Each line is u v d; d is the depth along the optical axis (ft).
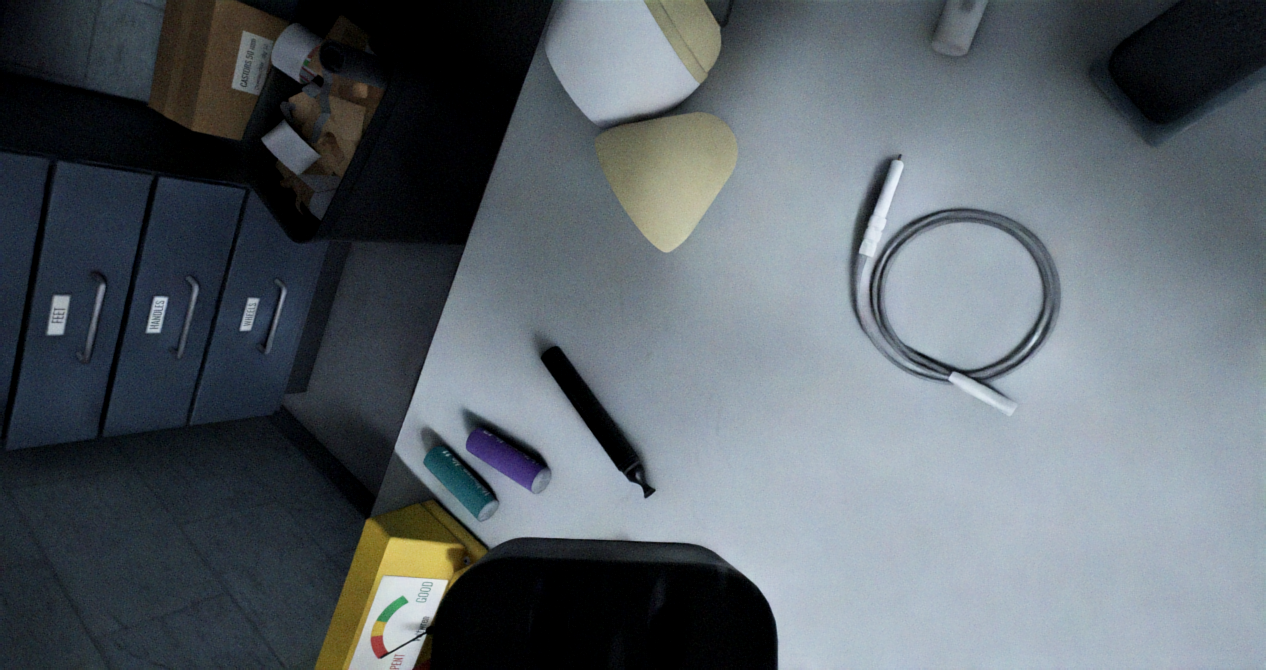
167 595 4.222
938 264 1.049
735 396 1.232
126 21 5.409
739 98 1.215
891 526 1.094
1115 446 0.935
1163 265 0.903
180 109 4.972
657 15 1.038
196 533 4.755
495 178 1.523
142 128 5.131
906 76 1.067
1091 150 0.942
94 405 4.695
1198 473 0.889
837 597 1.142
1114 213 0.930
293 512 5.334
